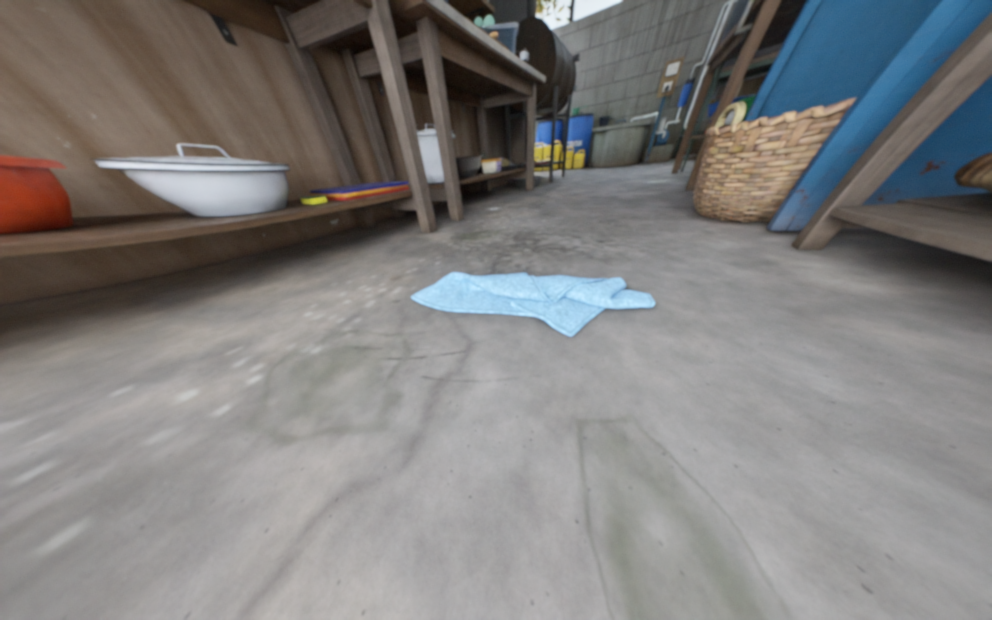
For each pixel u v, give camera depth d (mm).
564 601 199
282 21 1014
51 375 491
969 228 469
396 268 834
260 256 1061
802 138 782
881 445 288
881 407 322
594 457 279
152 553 256
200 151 941
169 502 288
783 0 1326
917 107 563
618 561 214
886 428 303
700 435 295
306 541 242
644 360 398
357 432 327
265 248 1123
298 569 228
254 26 962
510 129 2922
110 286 843
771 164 834
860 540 229
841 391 340
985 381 353
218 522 265
